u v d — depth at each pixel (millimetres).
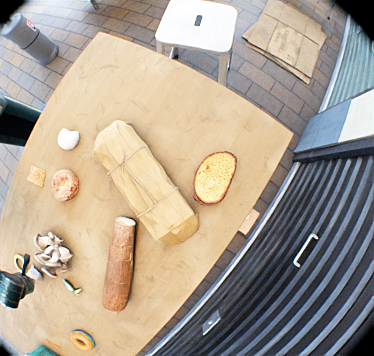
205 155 570
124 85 575
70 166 589
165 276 585
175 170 575
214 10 641
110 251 531
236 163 567
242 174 567
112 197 586
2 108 479
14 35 814
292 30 1214
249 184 567
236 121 563
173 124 572
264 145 562
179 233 522
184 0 644
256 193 567
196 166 572
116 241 526
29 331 630
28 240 607
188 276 582
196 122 569
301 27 1206
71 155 588
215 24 644
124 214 585
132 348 602
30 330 629
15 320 633
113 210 587
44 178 595
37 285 612
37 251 606
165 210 503
